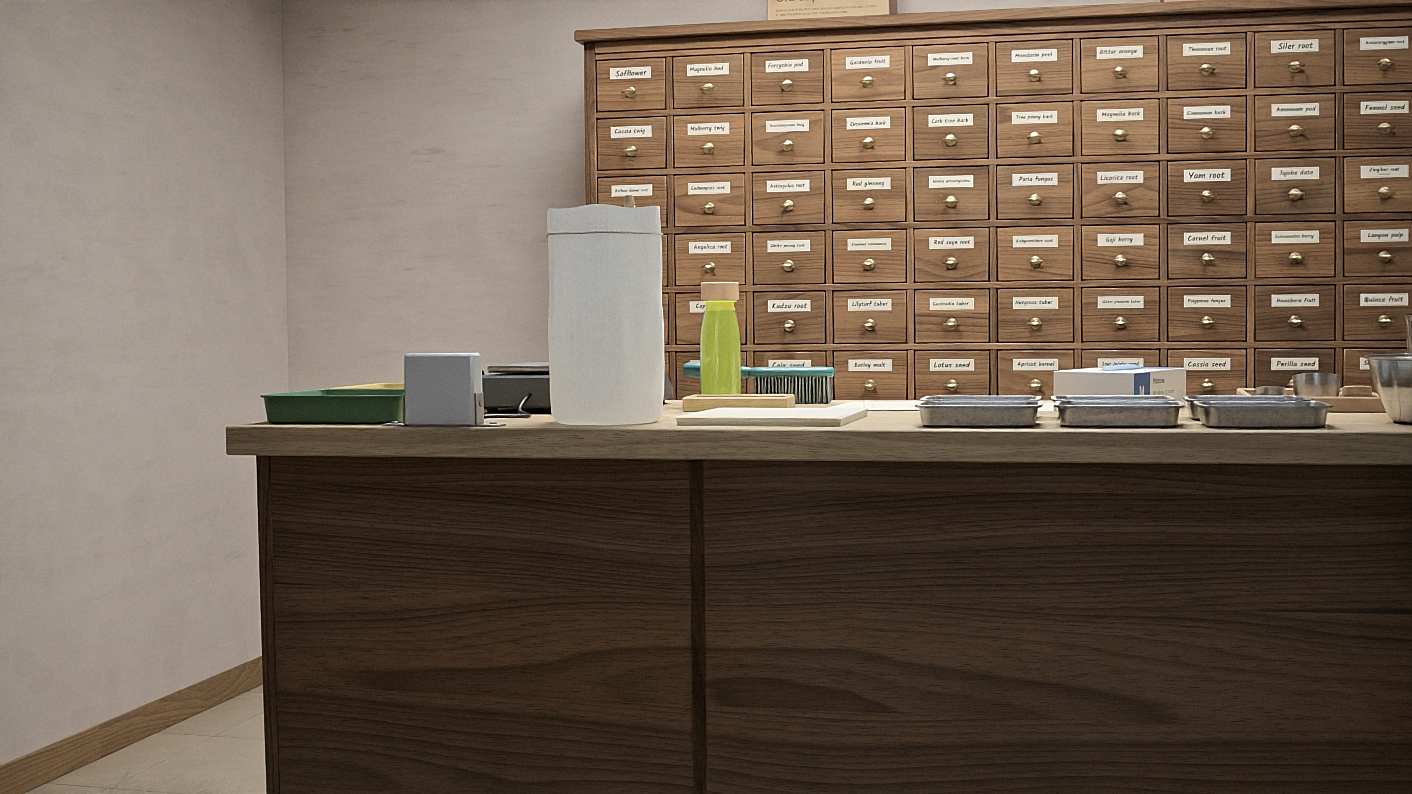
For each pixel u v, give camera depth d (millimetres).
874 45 3820
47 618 3484
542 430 2095
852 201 3851
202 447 4129
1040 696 2000
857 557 2042
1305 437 1886
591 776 2136
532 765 2154
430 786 2188
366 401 2208
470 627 2163
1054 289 3757
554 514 2129
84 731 3604
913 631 2031
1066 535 1983
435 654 2177
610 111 3975
